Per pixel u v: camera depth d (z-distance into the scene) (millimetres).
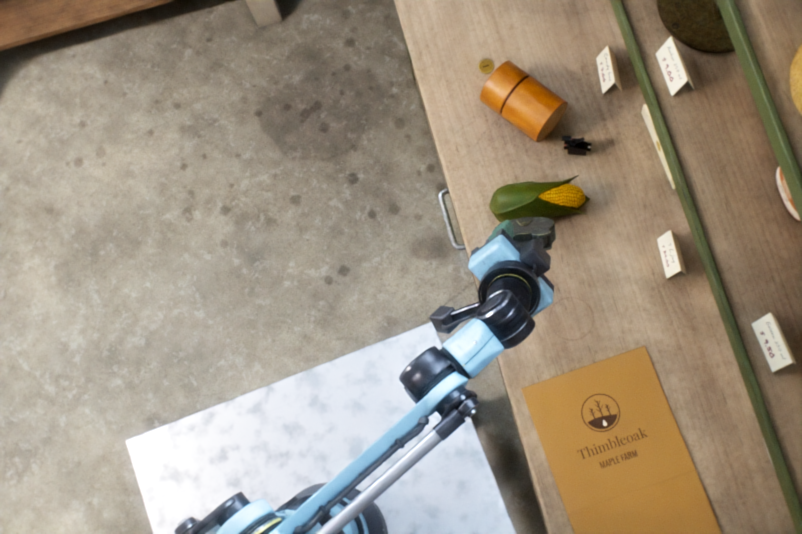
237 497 1167
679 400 1611
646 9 1460
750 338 1336
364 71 2782
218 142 2773
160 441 1673
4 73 2886
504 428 2518
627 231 1683
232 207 2725
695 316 1640
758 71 1121
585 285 1669
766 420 1304
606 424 1610
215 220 2720
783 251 1359
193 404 2607
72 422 2626
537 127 1674
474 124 1754
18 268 2741
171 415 2606
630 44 1446
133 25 2884
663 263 1663
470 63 1781
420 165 2702
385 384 1660
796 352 1326
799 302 1341
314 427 1655
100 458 2597
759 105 1134
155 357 2646
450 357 1161
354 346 2603
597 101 1742
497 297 1178
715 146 1403
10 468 2613
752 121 1406
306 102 2777
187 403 2609
